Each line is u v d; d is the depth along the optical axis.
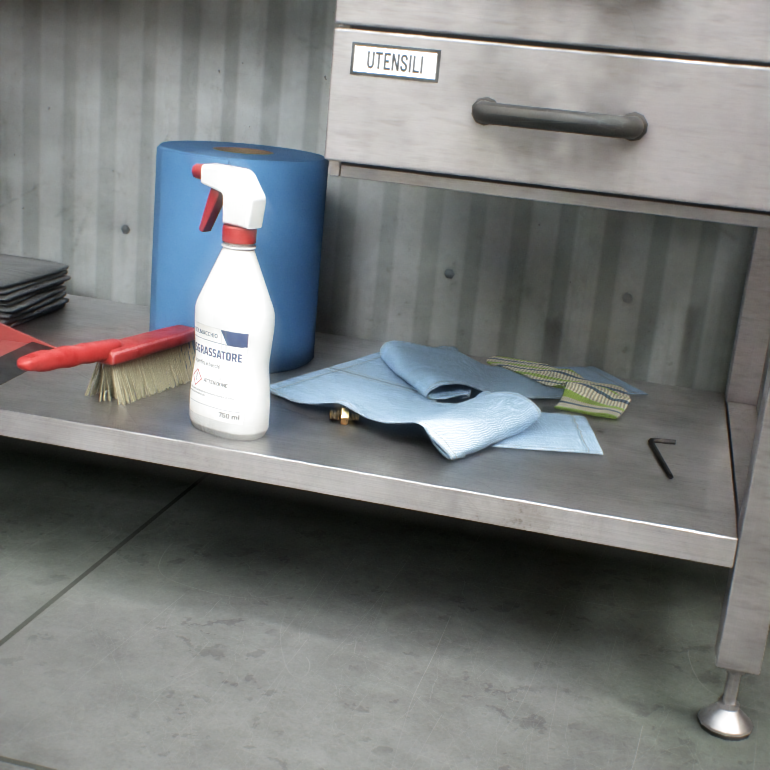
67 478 1.595
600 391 1.458
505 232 1.626
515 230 1.623
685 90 0.987
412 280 1.676
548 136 1.024
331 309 1.717
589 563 1.483
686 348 1.606
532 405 1.289
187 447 1.189
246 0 1.636
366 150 1.067
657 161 1.007
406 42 1.034
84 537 1.419
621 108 1.004
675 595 1.415
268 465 1.171
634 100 0.999
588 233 1.599
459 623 1.294
